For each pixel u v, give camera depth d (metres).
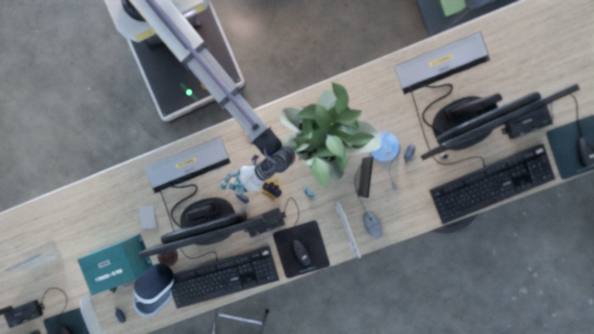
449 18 2.842
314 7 3.034
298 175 2.203
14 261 2.358
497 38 2.080
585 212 2.990
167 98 2.911
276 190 2.207
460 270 3.085
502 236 3.045
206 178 2.241
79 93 3.211
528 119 2.056
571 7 2.044
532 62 2.075
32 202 2.325
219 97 1.710
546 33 2.061
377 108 2.148
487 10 2.820
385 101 2.143
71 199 2.307
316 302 3.184
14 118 3.265
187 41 1.671
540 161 2.081
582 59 2.057
